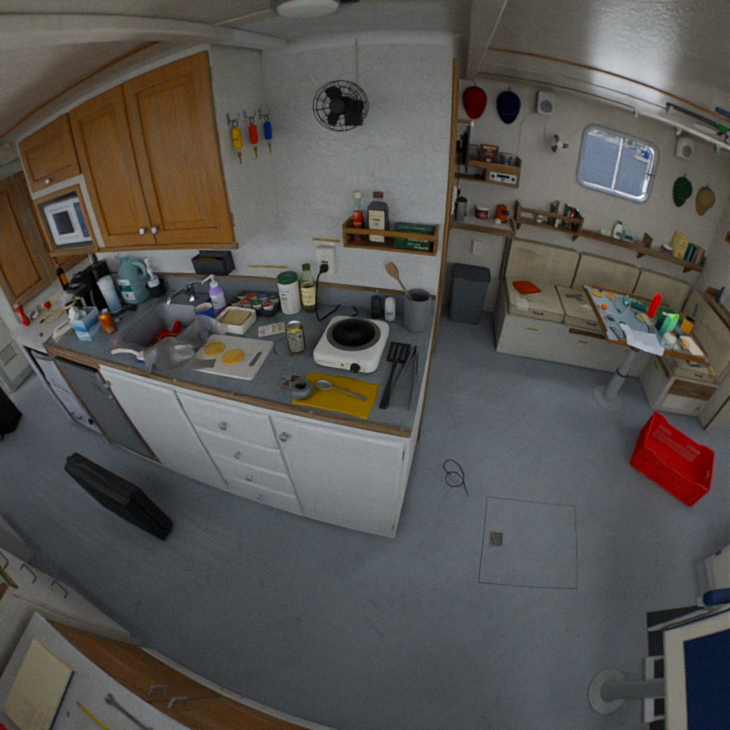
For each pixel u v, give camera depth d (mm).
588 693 876
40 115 742
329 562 1536
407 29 714
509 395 2324
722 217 1698
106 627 938
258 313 1480
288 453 1260
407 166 1069
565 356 2507
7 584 546
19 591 595
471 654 1147
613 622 1114
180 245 1140
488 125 2057
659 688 585
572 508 1646
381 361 1252
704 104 596
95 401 1615
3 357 2255
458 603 1345
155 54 615
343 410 1086
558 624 1181
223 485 1719
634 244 2108
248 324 1408
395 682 1078
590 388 2331
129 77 727
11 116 564
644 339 1613
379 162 1084
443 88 856
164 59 684
